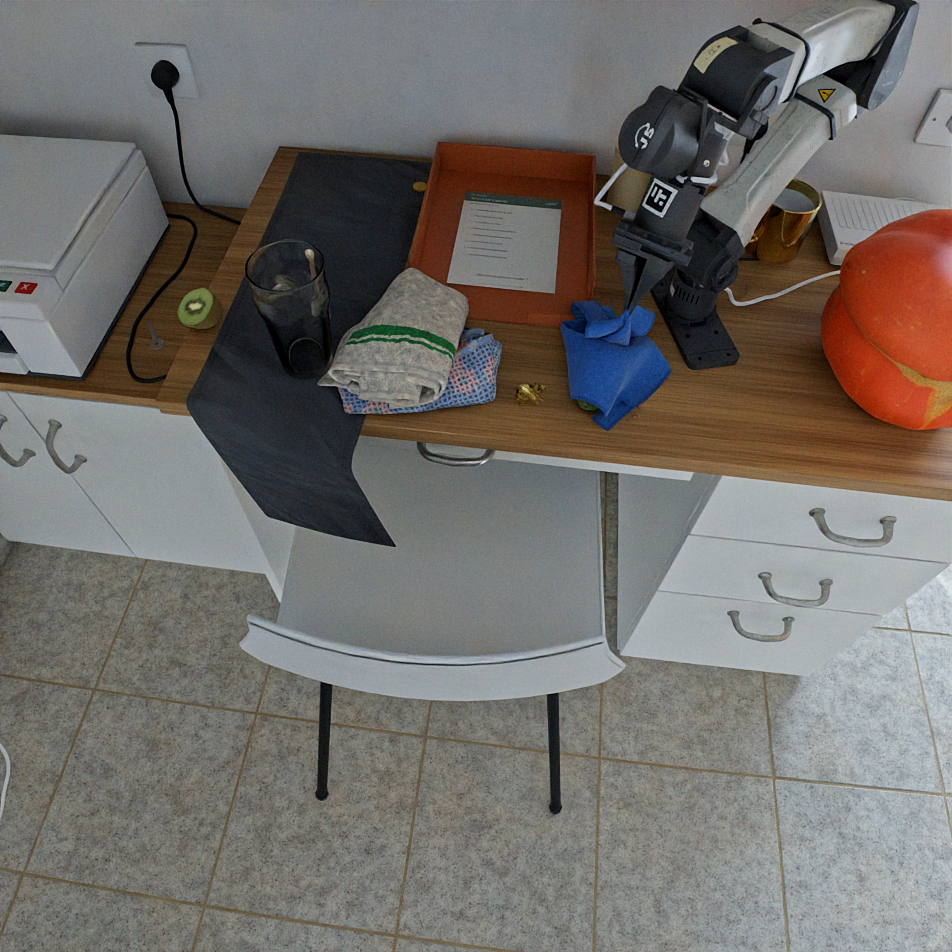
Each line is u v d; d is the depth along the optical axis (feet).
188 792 4.243
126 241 3.593
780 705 4.633
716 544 3.390
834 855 4.131
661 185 2.271
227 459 3.013
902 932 3.904
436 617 3.375
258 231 3.390
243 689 4.605
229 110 3.710
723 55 2.078
